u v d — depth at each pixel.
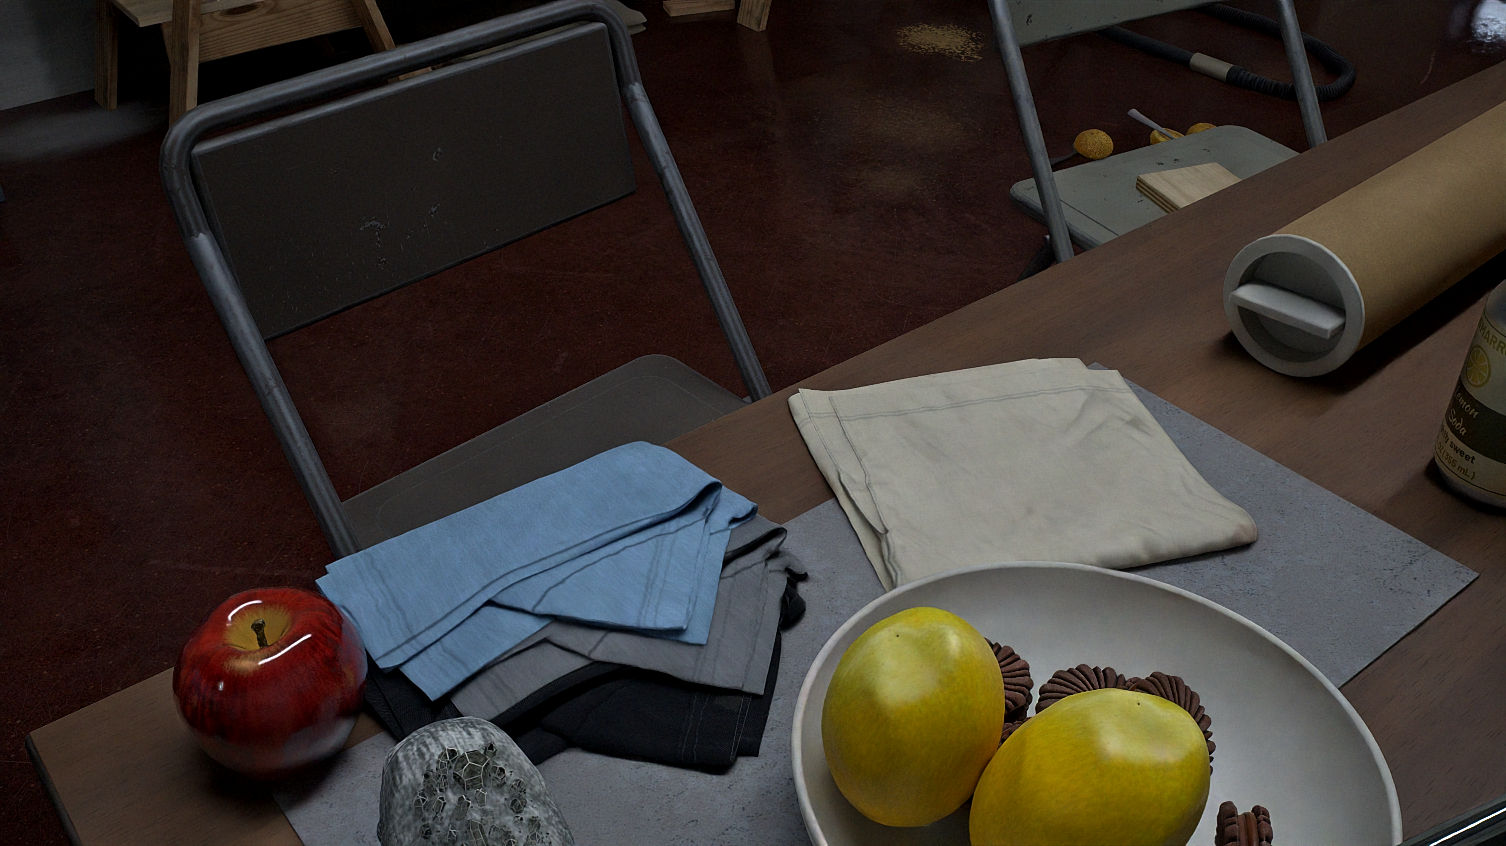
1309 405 0.796
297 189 1.091
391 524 1.168
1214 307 0.883
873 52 3.240
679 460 0.695
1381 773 0.508
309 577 1.775
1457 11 3.452
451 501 1.192
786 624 0.648
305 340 2.232
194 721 0.540
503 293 2.351
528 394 2.107
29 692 1.616
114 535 1.843
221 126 1.041
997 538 0.682
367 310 2.307
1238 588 0.667
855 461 0.740
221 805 0.568
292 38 2.751
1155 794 0.446
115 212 2.595
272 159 1.071
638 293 2.350
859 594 0.664
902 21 3.406
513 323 2.273
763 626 0.623
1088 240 1.576
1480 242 0.846
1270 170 1.044
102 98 2.984
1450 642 0.641
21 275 2.405
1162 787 0.446
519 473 1.224
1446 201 0.830
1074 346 0.847
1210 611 0.585
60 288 2.368
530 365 2.172
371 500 1.196
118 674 1.639
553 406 1.309
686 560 0.638
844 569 0.679
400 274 1.170
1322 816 0.528
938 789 0.486
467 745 0.474
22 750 1.545
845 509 0.713
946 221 2.557
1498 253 0.893
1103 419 0.765
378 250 1.151
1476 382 0.693
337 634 0.557
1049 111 2.961
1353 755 0.527
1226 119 2.925
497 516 0.680
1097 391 0.790
